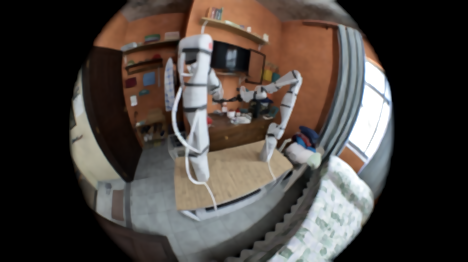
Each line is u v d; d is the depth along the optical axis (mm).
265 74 1346
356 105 400
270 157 758
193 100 289
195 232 592
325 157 995
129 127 1048
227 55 859
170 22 740
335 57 492
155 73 1219
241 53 920
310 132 982
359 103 366
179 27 924
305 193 763
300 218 382
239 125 1010
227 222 772
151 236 224
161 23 645
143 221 421
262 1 461
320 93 969
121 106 786
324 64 723
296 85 525
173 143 1782
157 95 1459
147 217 505
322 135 1039
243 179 594
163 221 574
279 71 1507
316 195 480
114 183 547
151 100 1421
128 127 1019
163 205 765
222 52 813
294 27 779
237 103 1415
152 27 590
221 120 1068
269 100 1284
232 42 872
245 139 1233
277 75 1476
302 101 1298
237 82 1230
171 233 477
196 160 452
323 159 1027
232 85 1215
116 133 663
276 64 1425
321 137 1057
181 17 776
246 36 857
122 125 833
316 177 800
